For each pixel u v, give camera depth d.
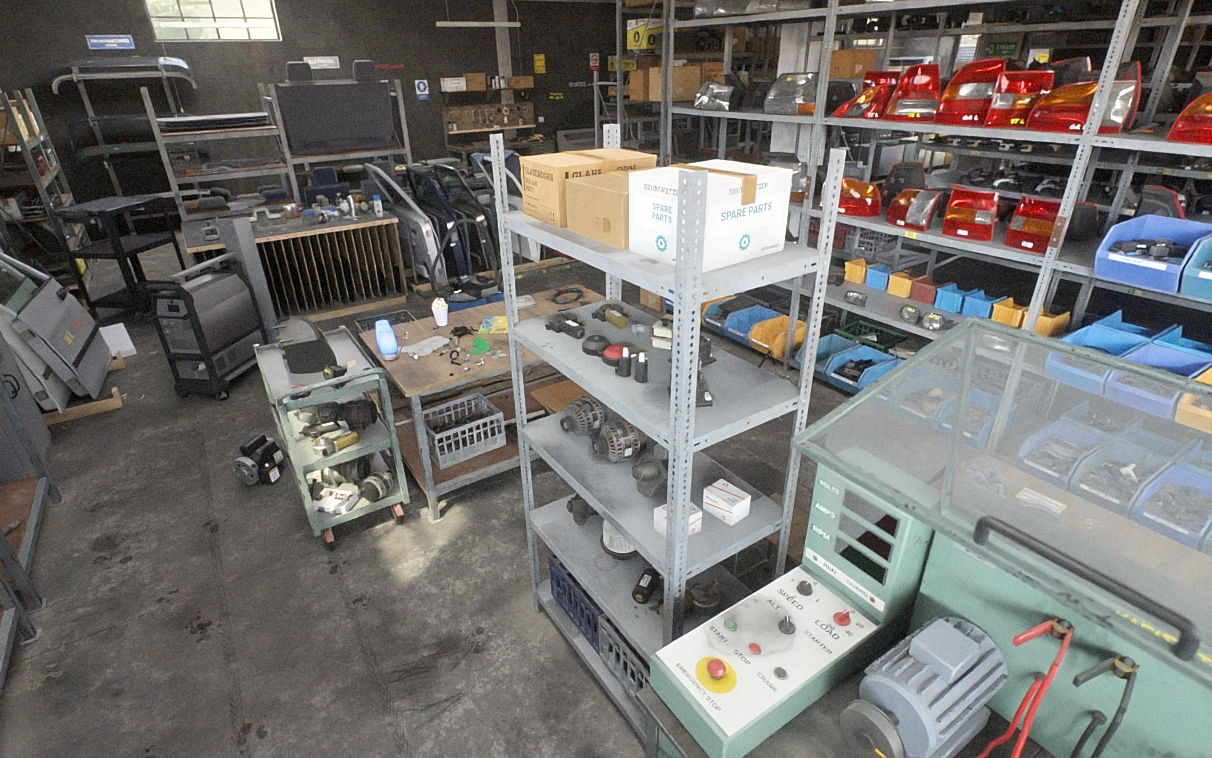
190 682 2.449
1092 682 1.173
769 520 1.828
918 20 5.171
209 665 2.517
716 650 1.408
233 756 2.181
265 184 9.807
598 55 12.060
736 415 1.569
